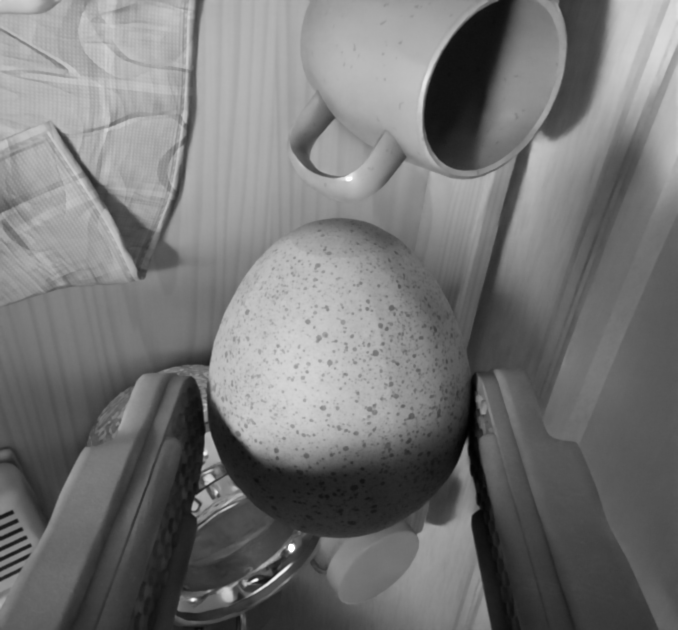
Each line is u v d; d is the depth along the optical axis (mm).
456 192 386
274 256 134
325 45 287
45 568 106
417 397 130
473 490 510
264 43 310
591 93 345
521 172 394
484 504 141
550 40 279
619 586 100
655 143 299
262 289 131
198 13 288
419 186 408
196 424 151
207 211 339
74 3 263
